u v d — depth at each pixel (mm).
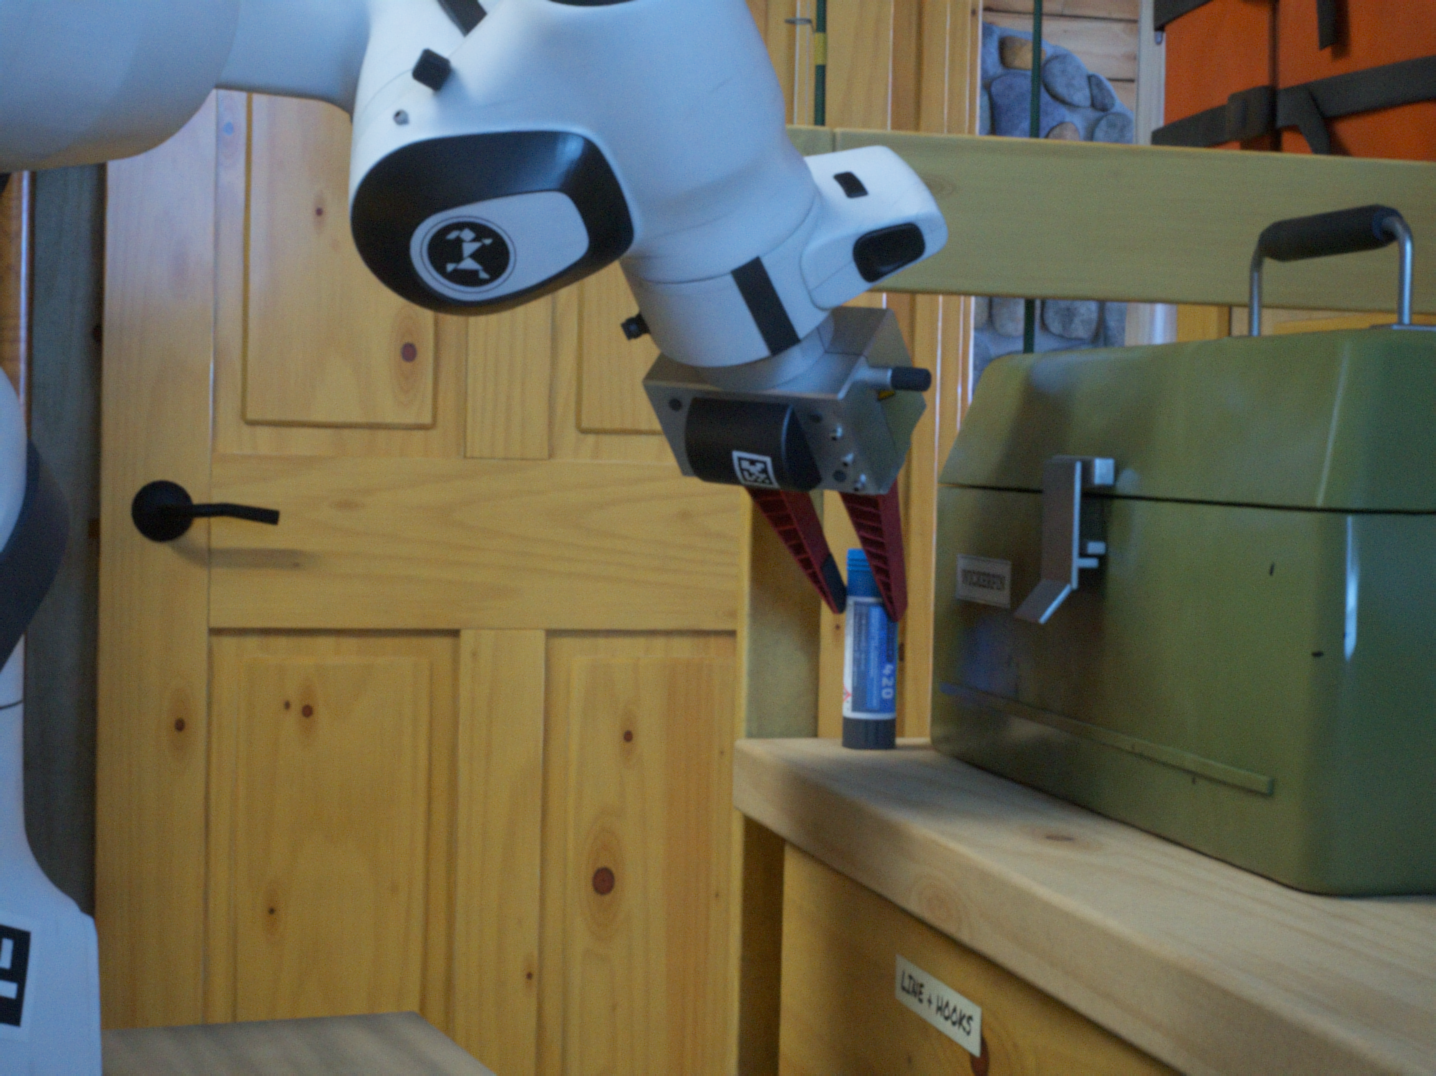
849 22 2770
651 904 2756
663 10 951
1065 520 995
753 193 1008
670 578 2743
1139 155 1293
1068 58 7482
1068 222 1286
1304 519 826
